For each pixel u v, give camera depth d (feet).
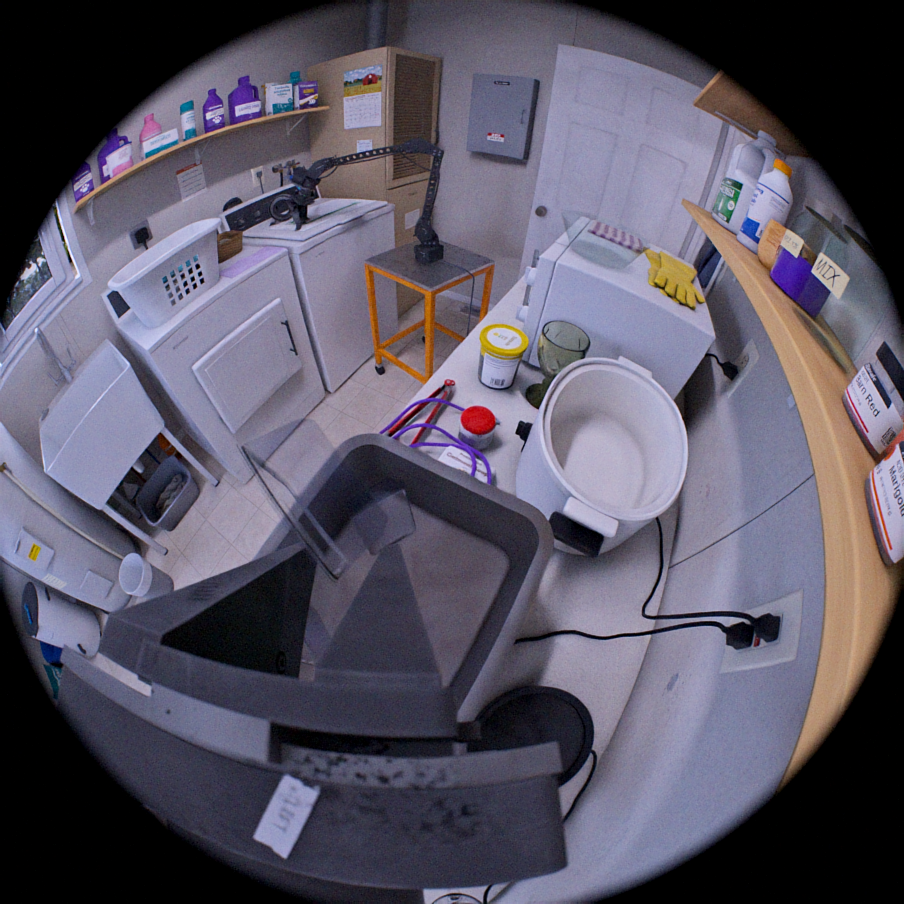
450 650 1.149
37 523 1.633
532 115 3.656
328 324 4.987
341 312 5.126
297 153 4.200
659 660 1.273
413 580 1.296
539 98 3.369
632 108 2.565
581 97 2.802
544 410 1.443
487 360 2.065
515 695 1.211
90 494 2.413
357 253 4.675
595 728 1.144
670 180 3.309
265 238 3.855
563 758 1.028
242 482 4.825
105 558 2.958
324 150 4.287
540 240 5.441
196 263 2.592
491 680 0.832
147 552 4.000
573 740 1.080
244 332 3.511
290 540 1.068
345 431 5.627
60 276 1.607
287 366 4.539
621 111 2.722
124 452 2.854
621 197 4.033
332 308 4.875
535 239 5.469
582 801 0.921
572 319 1.935
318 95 3.192
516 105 3.497
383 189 4.713
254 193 4.080
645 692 1.203
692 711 0.809
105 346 2.787
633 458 1.821
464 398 2.209
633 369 1.671
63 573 2.038
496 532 1.308
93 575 2.608
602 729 1.137
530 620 1.467
